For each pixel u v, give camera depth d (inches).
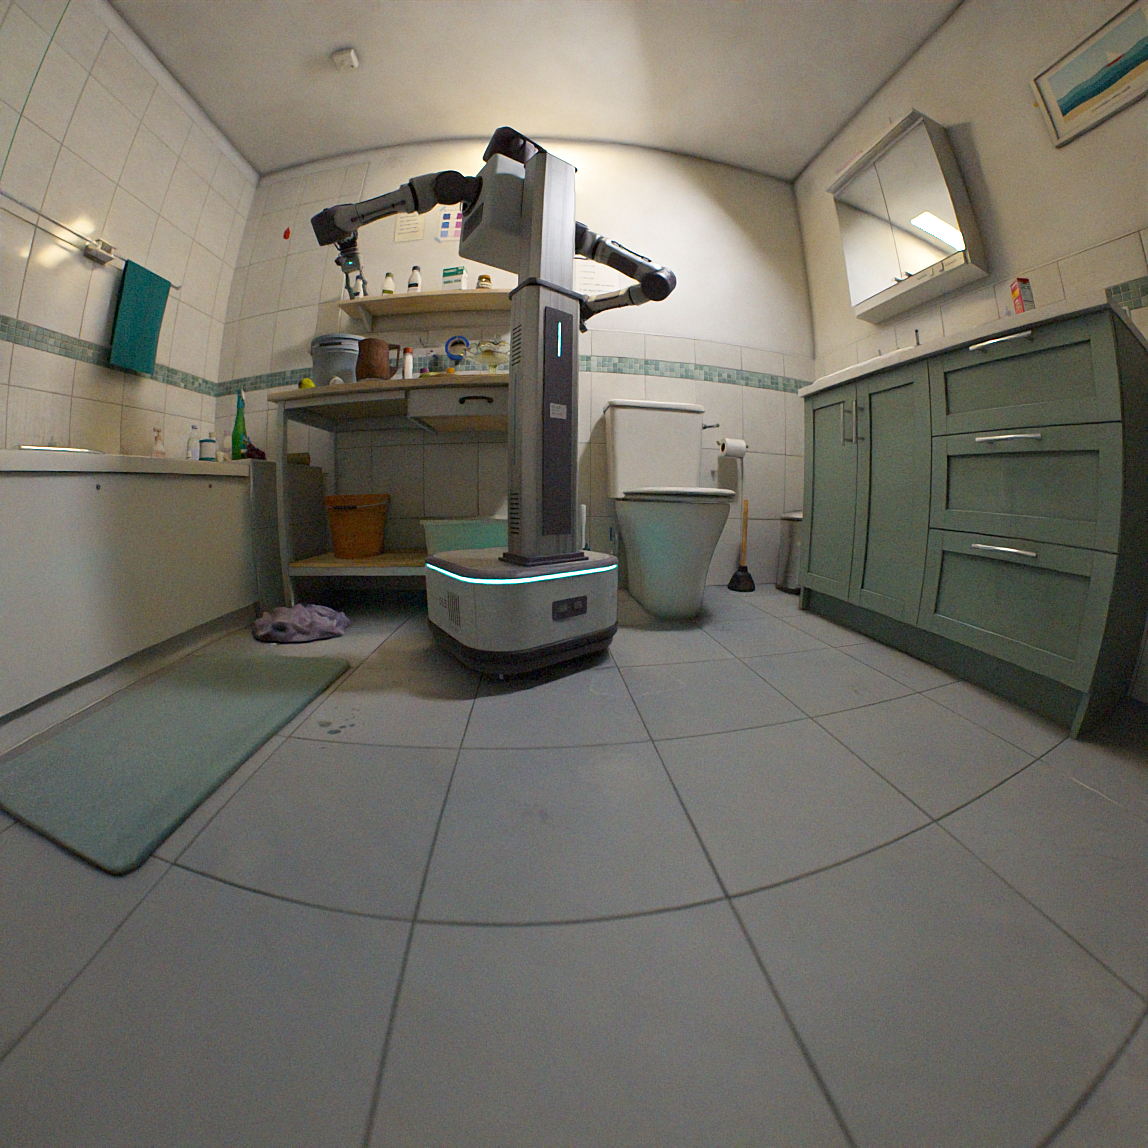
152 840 10.56
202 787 15.47
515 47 36.17
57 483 16.15
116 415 35.99
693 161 64.02
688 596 54.24
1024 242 24.30
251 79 28.00
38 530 14.57
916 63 24.71
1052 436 19.22
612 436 64.43
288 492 54.83
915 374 33.29
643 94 47.46
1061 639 19.08
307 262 58.31
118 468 22.58
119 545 23.60
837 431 47.92
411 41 31.45
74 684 17.60
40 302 18.32
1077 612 17.81
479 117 52.34
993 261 29.72
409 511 68.58
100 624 20.92
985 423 25.79
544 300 32.33
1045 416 19.56
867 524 43.25
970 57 17.39
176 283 41.51
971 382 26.73
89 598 19.85
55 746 12.58
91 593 20.11
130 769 14.24
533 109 51.55
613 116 53.77
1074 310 14.24
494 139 34.18
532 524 34.93
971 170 26.73
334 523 53.96
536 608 33.58
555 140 60.31
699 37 32.96
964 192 28.94
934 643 34.55
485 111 50.90
